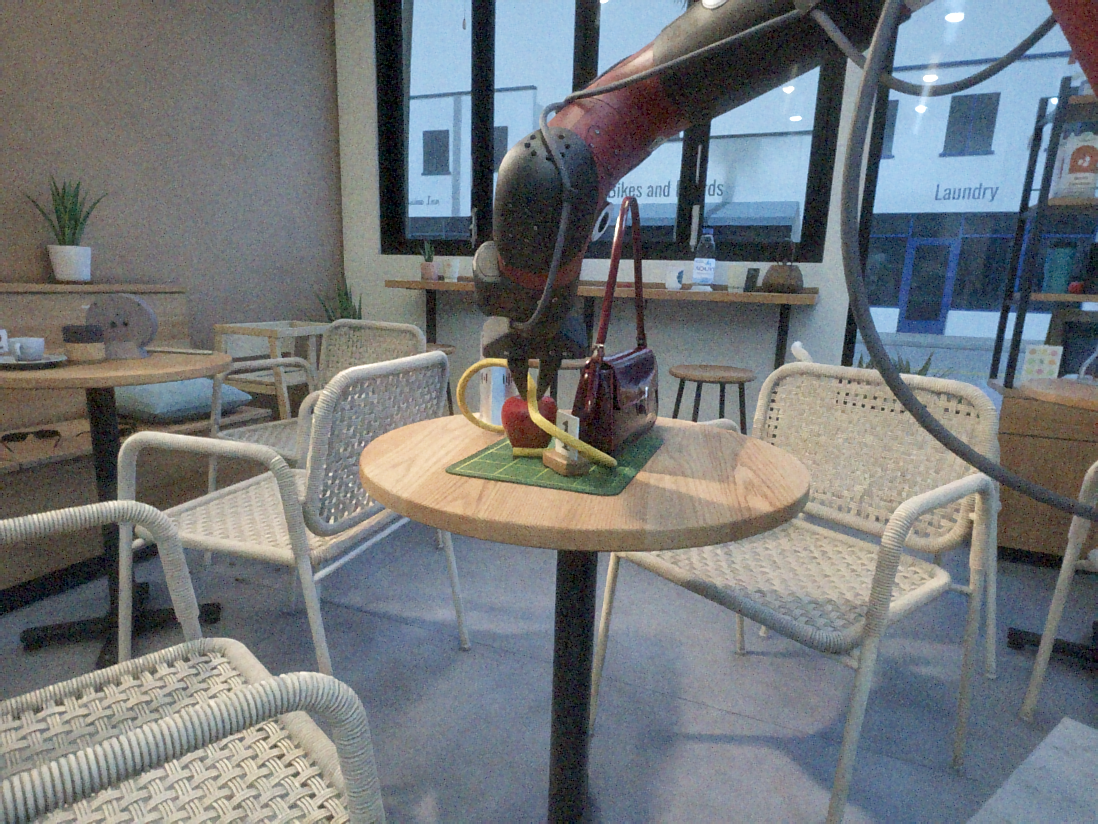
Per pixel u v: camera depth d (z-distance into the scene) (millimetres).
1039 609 2130
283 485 1183
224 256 3069
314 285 3609
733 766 1388
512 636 1857
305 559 1211
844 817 1267
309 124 3452
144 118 2664
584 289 2900
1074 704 1645
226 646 953
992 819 557
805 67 516
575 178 552
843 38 445
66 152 2419
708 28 527
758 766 1390
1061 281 2331
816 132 2815
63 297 2320
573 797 1018
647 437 1011
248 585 2109
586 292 2899
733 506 716
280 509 1562
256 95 3135
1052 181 2363
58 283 2357
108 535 1724
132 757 442
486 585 2158
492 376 1032
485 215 3480
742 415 2498
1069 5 265
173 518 1453
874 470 1414
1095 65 265
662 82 576
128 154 2621
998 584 2300
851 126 257
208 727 473
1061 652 1822
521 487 757
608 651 1798
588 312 3132
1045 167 2222
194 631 983
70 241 2363
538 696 1595
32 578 1939
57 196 2331
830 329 2864
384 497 744
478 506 690
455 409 3688
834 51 496
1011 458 2390
